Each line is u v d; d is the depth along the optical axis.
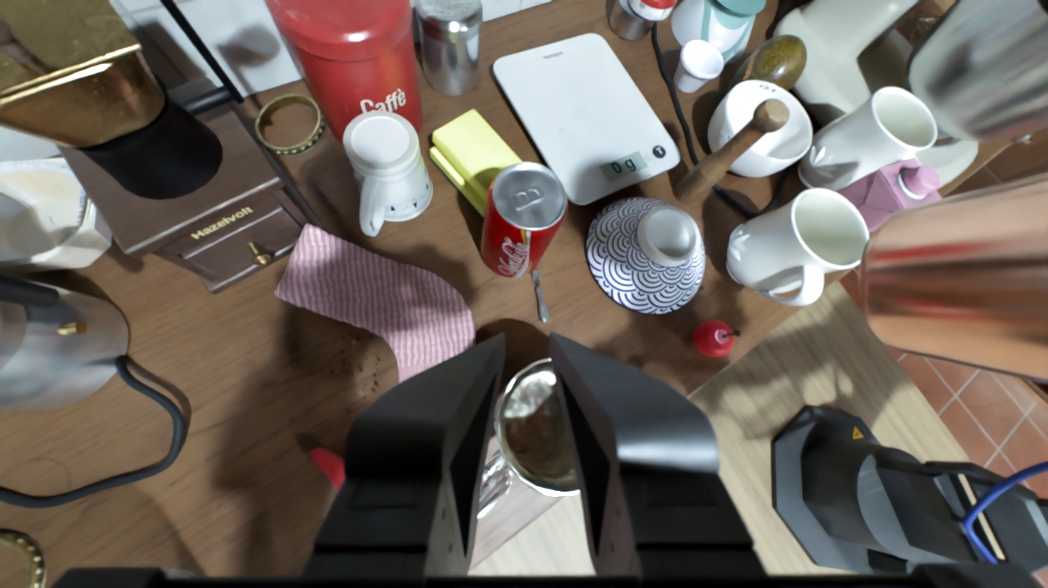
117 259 0.332
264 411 0.319
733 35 0.500
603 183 0.421
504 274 0.375
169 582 0.058
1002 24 0.375
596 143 0.435
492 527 0.324
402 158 0.317
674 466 0.067
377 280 0.361
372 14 0.276
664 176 0.461
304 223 0.344
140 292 0.328
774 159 0.423
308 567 0.057
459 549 0.084
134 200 0.253
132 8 0.289
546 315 0.380
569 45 0.469
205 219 0.262
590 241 0.407
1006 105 0.399
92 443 0.293
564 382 0.124
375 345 0.349
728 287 0.432
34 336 0.252
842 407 0.547
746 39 0.515
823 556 0.474
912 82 0.462
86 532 0.278
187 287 0.335
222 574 0.285
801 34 0.525
